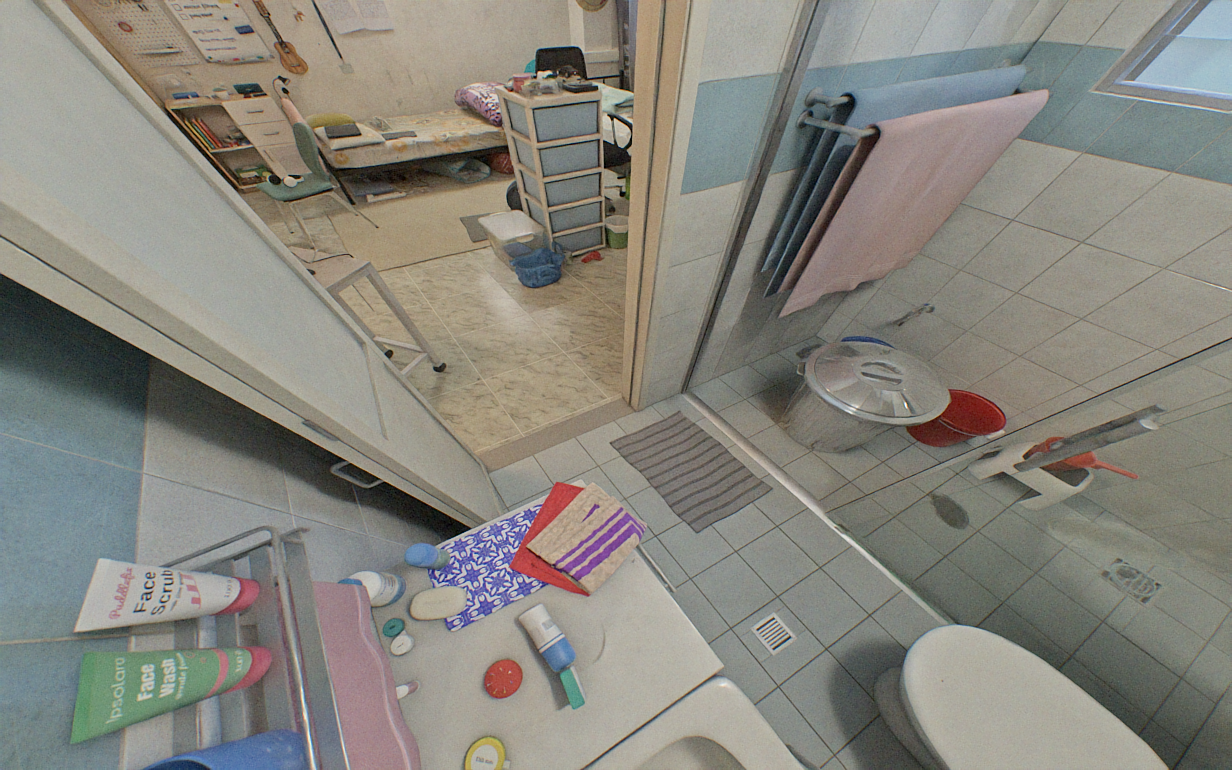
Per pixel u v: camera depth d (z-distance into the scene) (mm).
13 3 343
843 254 1216
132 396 480
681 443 1774
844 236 1136
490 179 3867
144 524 396
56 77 349
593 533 731
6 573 280
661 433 1811
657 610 664
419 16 3440
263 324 483
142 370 522
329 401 530
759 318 1714
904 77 964
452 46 3701
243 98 3158
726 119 819
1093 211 1176
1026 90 1093
